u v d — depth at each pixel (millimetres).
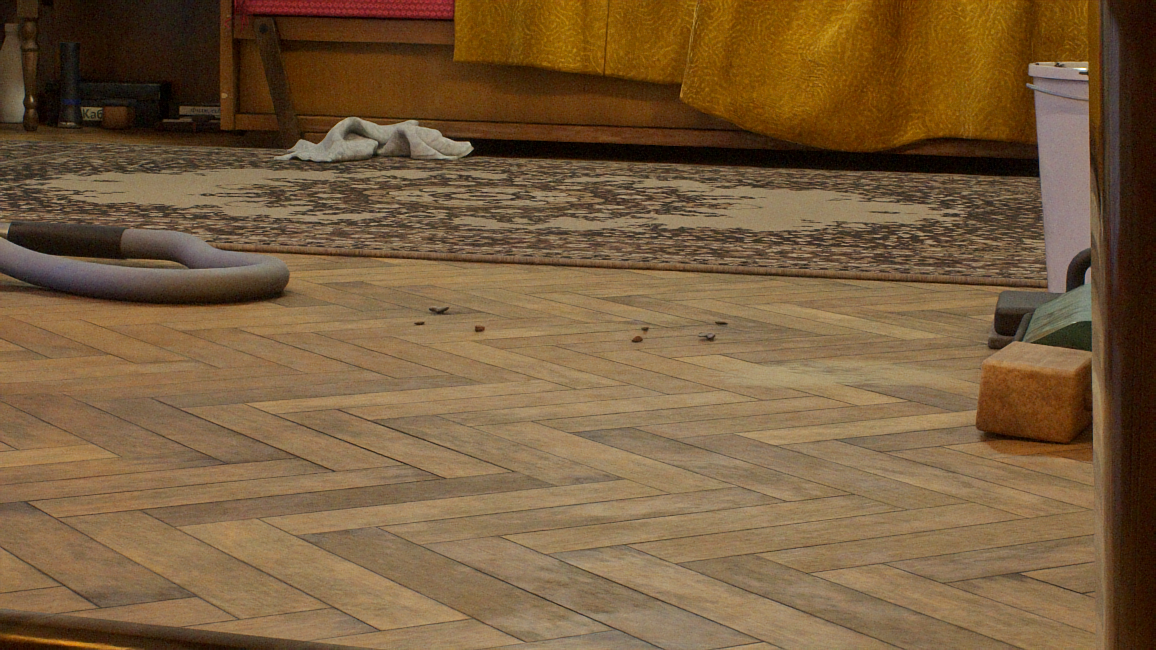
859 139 4448
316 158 4405
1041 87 2577
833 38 4414
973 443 1897
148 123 5348
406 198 3745
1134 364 122
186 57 5463
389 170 4260
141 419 1921
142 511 1599
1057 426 1897
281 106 4728
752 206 3738
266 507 1618
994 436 1928
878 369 2248
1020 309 2385
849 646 1312
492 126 4688
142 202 3591
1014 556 1526
